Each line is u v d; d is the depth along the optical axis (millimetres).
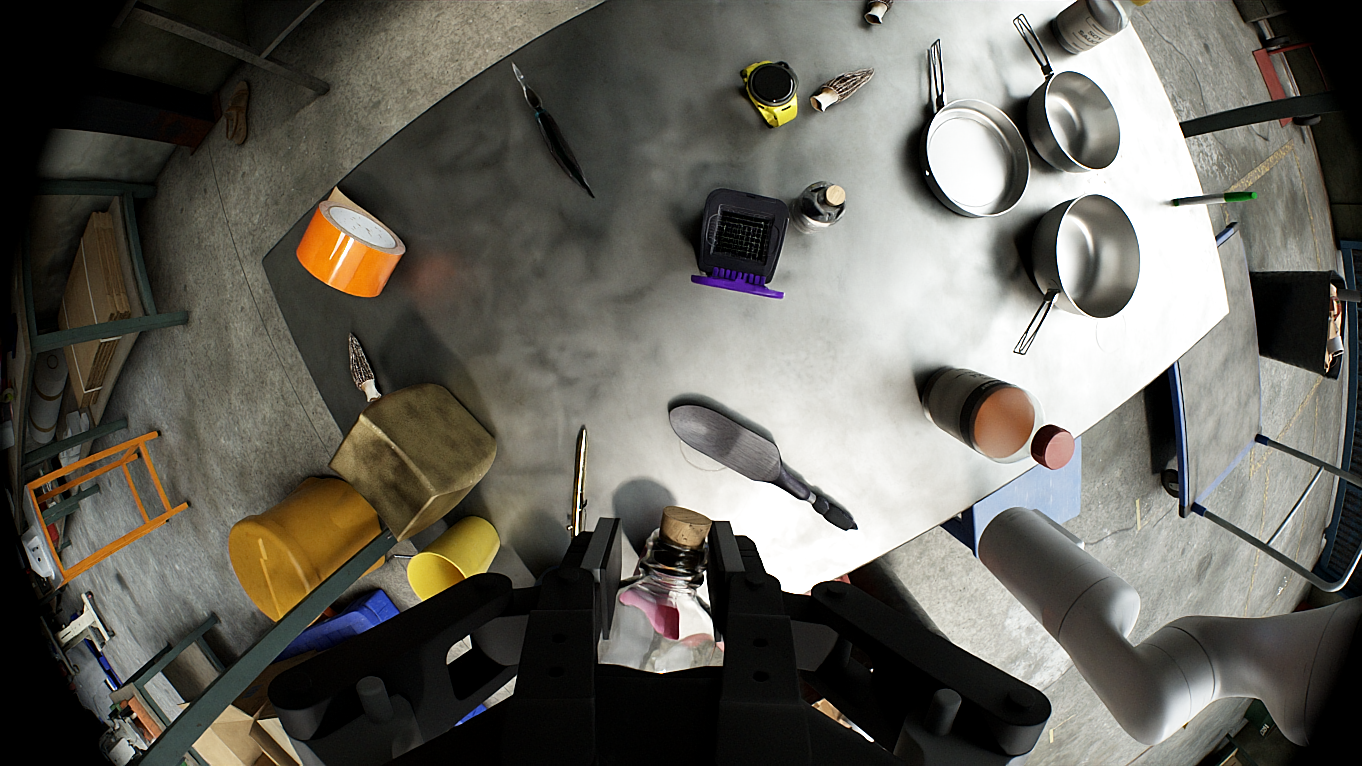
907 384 470
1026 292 450
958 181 425
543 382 467
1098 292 435
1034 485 806
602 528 134
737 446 469
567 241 439
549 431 478
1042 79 398
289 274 438
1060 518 824
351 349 446
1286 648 109
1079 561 371
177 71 735
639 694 67
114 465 1088
